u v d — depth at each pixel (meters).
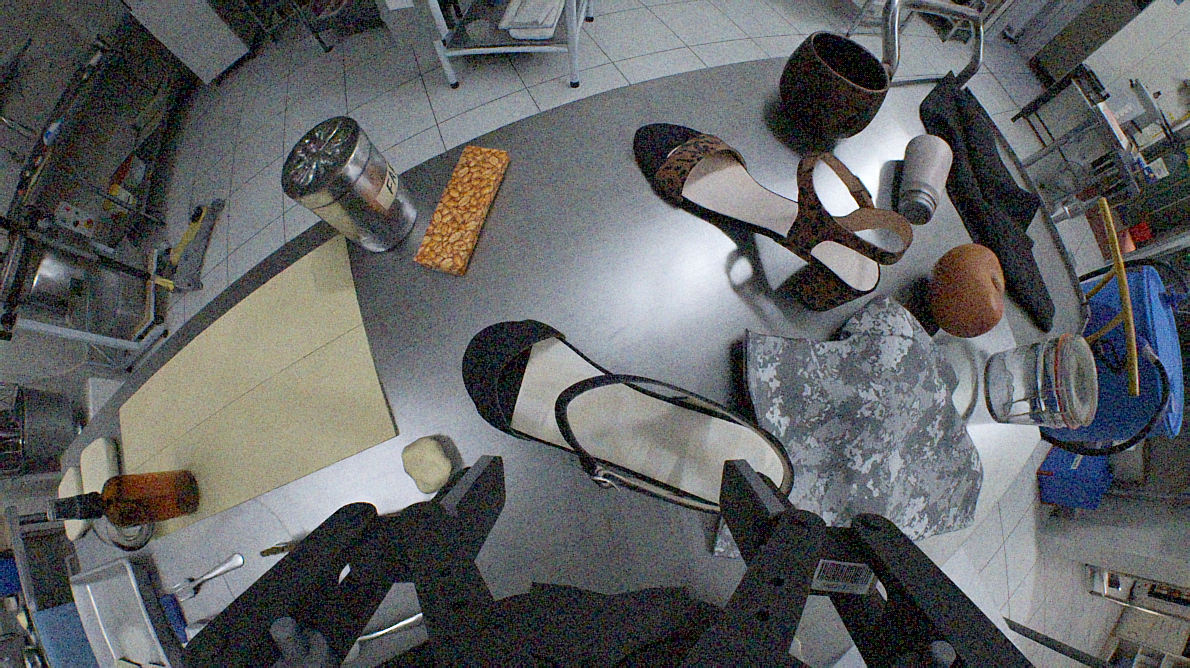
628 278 0.264
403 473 0.238
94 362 0.896
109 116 1.029
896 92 0.363
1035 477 0.962
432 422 0.246
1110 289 0.351
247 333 0.260
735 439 0.183
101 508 0.120
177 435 0.239
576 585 0.222
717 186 0.269
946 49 1.576
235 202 1.322
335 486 0.236
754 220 0.249
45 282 0.504
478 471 0.105
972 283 0.192
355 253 0.273
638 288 0.263
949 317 0.217
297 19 1.683
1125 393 0.287
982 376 0.242
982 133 0.326
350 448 0.239
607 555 0.226
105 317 0.939
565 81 1.372
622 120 0.294
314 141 0.185
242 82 1.557
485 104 1.355
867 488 0.209
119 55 0.953
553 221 0.274
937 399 0.210
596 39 1.435
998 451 0.225
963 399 0.238
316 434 0.241
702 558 0.224
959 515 0.211
